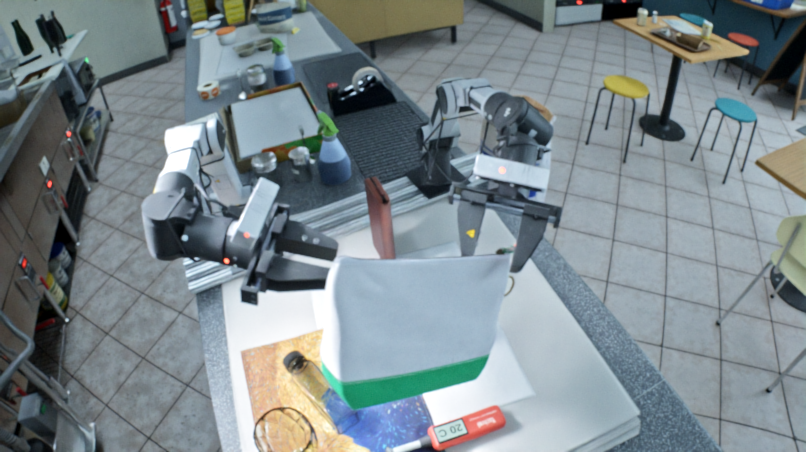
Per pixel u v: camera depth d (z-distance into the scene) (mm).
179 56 5013
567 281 1025
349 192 1323
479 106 784
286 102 1677
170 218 533
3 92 2252
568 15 4691
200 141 706
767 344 1709
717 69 3978
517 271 593
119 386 1832
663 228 2352
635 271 2149
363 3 3836
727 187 2571
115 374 1880
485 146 2395
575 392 799
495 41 4472
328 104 1737
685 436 705
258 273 530
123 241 2591
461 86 839
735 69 3997
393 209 1193
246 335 954
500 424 746
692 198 2518
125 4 4295
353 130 1577
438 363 575
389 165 1384
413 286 534
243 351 922
